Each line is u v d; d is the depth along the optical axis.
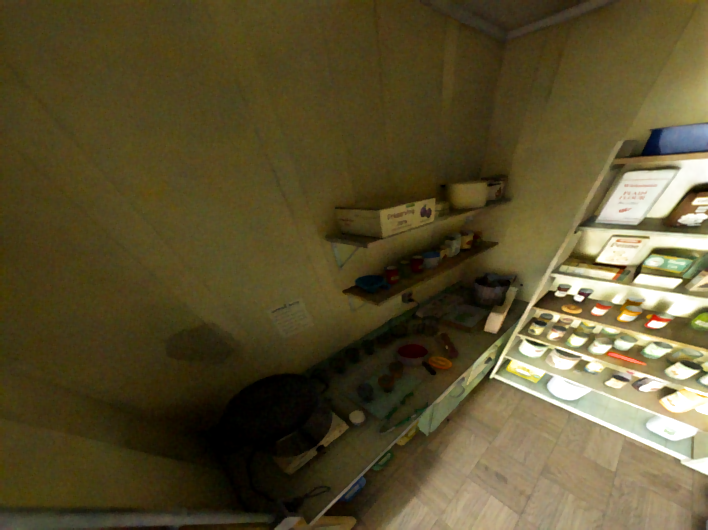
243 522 0.433
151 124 0.462
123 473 0.508
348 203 0.851
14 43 0.342
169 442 0.744
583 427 1.615
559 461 1.450
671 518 1.190
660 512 1.213
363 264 1.066
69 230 0.462
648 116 0.855
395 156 0.883
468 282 1.870
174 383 0.761
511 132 1.120
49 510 0.201
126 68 0.413
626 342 1.281
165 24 0.416
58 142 0.405
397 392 1.061
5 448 0.370
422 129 0.903
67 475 0.411
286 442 0.675
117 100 0.423
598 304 1.177
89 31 0.374
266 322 0.877
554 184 1.145
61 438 0.460
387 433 0.907
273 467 0.834
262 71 0.529
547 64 0.922
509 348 1.721
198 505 0.612
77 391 0.598
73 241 0.472
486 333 1.377
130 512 0.258
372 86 0.701
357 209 0.731
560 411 1.728
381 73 0.699
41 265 0.461
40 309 0.489
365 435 0.908
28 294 0.468
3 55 0.341
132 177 0.481
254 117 0.559
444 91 0.881
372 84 0.698
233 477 0.817
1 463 0.350
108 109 0.422
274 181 0.657
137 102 0.438
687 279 0.995
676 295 0.913
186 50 0.445
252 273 0.748
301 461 0.806
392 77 0.727
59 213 0.444
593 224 0.979
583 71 0.880
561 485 1.345
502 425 1.673
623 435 1.549
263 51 0.514
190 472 0.702
